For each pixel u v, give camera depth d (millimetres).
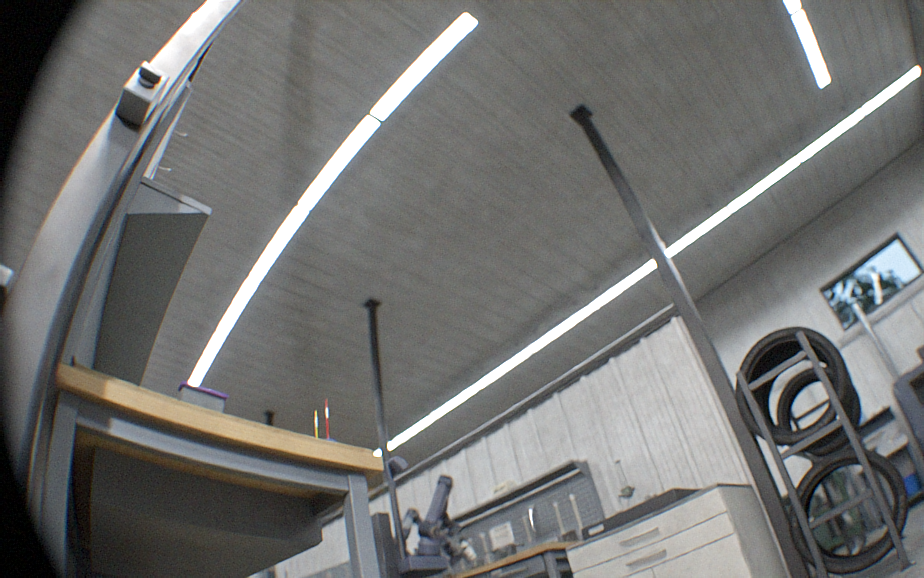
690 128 5154
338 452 958
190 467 827
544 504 3376
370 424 8543
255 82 3422
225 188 4090
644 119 4910
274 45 3219
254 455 819
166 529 784
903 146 6179
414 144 4482
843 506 2023
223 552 980
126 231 905
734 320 7528
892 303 5876
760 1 3976
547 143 4890
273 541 944
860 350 6070
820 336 2474
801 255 7109
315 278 5452
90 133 2951
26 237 3253
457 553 3076
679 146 5342
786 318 6986
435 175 4819
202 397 819
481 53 3916
